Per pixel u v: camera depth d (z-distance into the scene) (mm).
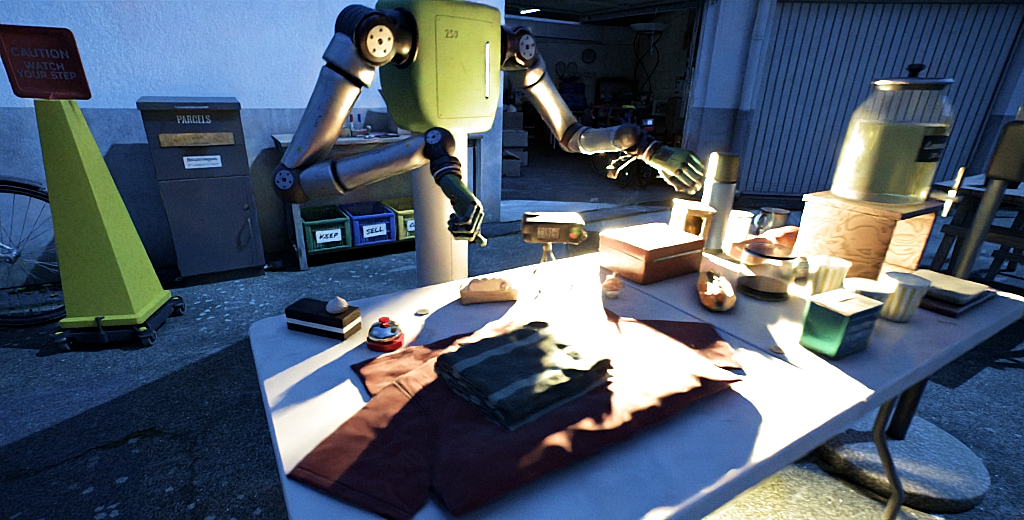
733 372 770
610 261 1170
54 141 1911
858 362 807
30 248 2712
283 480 542
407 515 497
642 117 5454
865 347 841
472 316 931
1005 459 1654
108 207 2059
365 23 966
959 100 5128
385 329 802
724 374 724
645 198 5321
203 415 1754
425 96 1111
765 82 5181
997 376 2139
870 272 1087
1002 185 1294
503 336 753
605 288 1075
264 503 1400
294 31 3018
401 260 3313
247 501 1405
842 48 5018
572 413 617
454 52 1116
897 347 858
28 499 1398
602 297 1029
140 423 1706
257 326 869
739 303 1018
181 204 2630
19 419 1713
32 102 2530
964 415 1872
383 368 748
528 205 4869
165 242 3029
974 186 2358
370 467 555
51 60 1865
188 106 2492
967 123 5203
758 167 5512
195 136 2562
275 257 3307
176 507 1380
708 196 1275
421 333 863
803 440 632
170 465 1527
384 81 1171
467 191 963
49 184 1948
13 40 1824
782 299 1029
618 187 5846
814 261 1025
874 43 4983
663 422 651
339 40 982
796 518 1399
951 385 2062
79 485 1447
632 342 835
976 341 940
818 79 5149
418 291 1033
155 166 2520
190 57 2797
